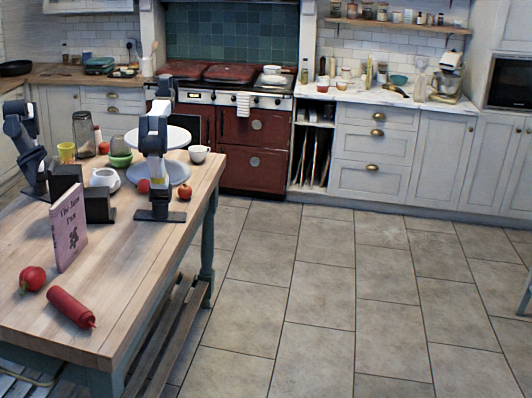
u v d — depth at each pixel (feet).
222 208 12.110
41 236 5.833
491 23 8.414
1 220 6.254
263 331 7.999
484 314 7.406
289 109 10.930
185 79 12.060
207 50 13.245
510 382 6.067
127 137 7.020
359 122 10.401
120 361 4.406
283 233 10.803
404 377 6.508
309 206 11.807
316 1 10.642
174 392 6.981
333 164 11.059
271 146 11.424
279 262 9.804
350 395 6.412
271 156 11.509
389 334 7.422
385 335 7.419
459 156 9.605
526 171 9.005
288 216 11.467
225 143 12.025
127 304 4.579
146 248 5.441
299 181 12.134
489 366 6.375
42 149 5.122
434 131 9.685
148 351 6.968
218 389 6.938
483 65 8.833
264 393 6.740
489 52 8.499
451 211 10.324
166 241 5.544
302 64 11.392
